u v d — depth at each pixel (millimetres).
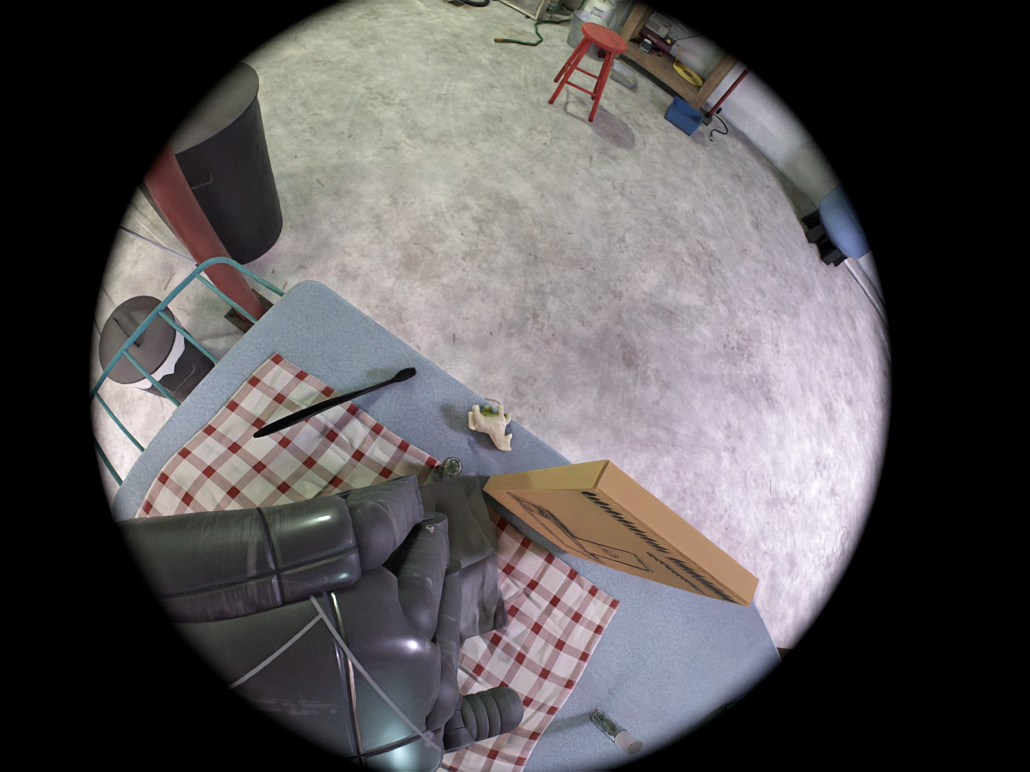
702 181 2262
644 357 1653
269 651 51
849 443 1963
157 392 922
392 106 1706
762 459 1688
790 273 2263
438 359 1376
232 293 1020
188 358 945
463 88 1889
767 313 2037
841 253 2363
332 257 1379
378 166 1567
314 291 428
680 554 186
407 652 62
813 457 1811
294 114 1536
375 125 1638
